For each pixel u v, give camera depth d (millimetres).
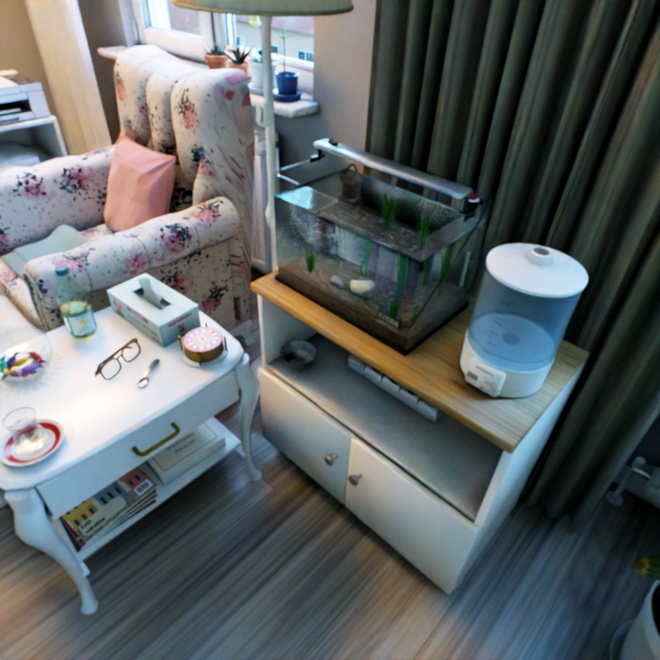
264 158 1904
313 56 1656
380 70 1158
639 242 929
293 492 1483
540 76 923
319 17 1571
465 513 1031
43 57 2636
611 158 900
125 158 1651
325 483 1384
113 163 1709
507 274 793
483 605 1250
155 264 1418
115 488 1277
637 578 1319
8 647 1136
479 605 1249
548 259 795
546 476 1356
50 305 1246
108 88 2736
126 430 999
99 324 1261
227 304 1818
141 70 1632
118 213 1701
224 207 1537
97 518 1210
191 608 1217
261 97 1754
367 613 1224
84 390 1079
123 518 1226
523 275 784
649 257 927
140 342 1212
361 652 1156
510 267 801
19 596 1224
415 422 1214
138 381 1107
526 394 908
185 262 1582
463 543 1047
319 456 1335
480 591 1276
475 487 1074
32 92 2380
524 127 980
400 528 1204
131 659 1127
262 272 2446
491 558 1347
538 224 1059
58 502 972
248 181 1624
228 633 1177
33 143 2807
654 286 985
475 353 901
